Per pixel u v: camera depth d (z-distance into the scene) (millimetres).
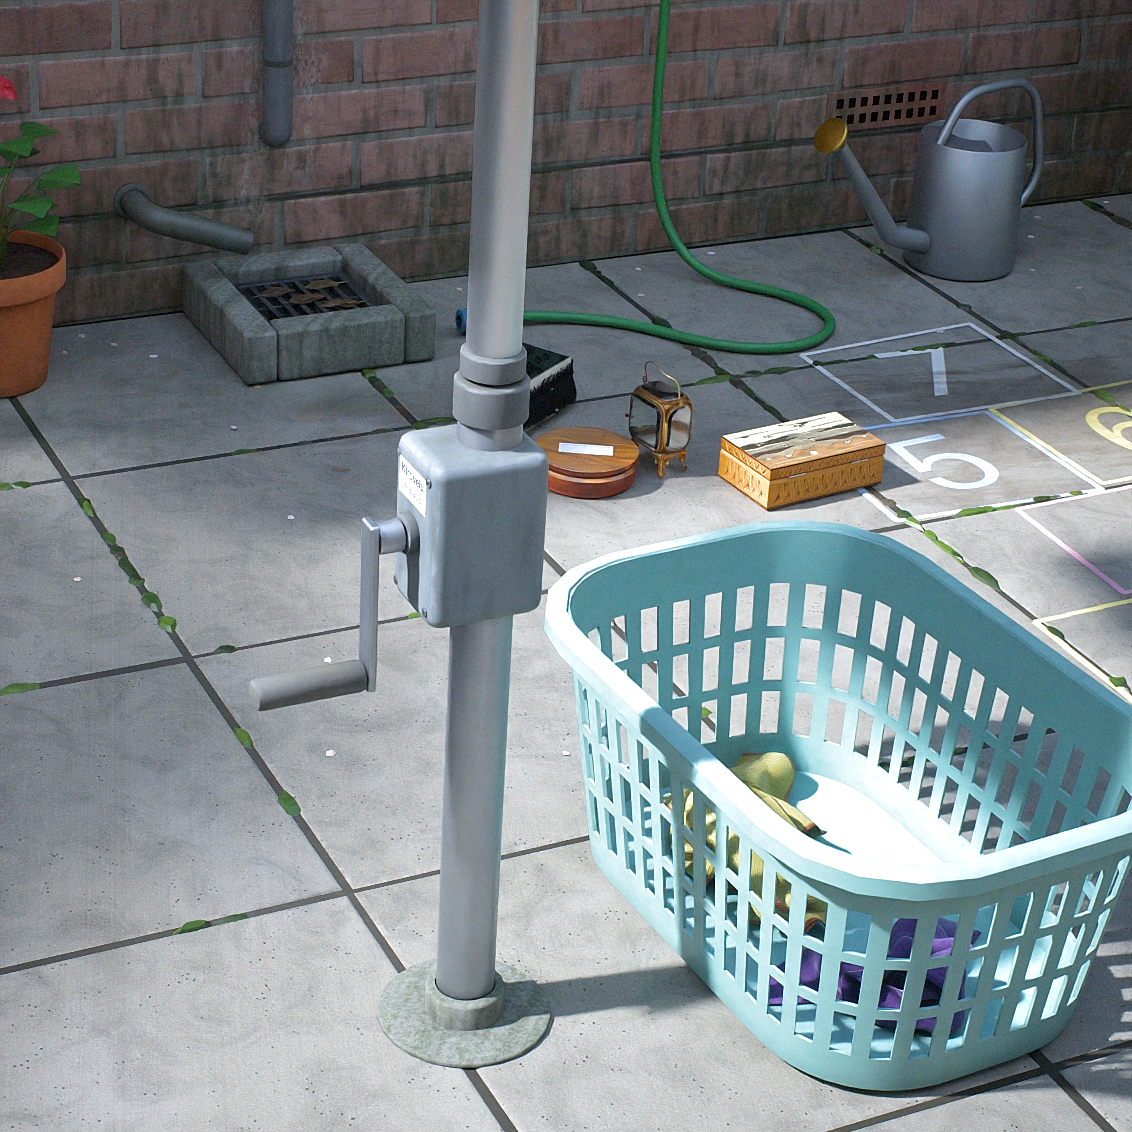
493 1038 2134
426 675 2672
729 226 3858
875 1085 2094
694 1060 2132
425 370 3381
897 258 3854
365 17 3435
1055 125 4051
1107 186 4155
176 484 3038
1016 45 3944
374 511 3004
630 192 3751
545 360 3288
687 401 3097
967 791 2358
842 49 3807
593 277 3713
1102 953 2300
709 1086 2104
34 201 3089
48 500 2983
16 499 2981
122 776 2470
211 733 2549
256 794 2455
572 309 3600
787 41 3753
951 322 3638
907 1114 2089
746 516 3048
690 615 2432
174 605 2776
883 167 3937
